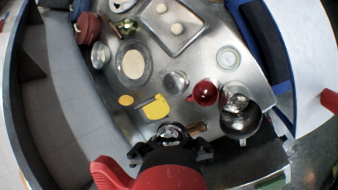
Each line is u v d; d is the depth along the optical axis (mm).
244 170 257
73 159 338
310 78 219
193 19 382
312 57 193
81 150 390
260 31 667
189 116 481
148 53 505
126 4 457
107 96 628
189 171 84
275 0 229
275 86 765
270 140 270
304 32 191
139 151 184
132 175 479
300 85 258
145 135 635
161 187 62
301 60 237
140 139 616
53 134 328
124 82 605
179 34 422
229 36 340
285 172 137
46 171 186
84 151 397
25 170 67
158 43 446
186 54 430
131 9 496
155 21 454
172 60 462
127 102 550
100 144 475
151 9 448
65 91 477
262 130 349
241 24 805
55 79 455
